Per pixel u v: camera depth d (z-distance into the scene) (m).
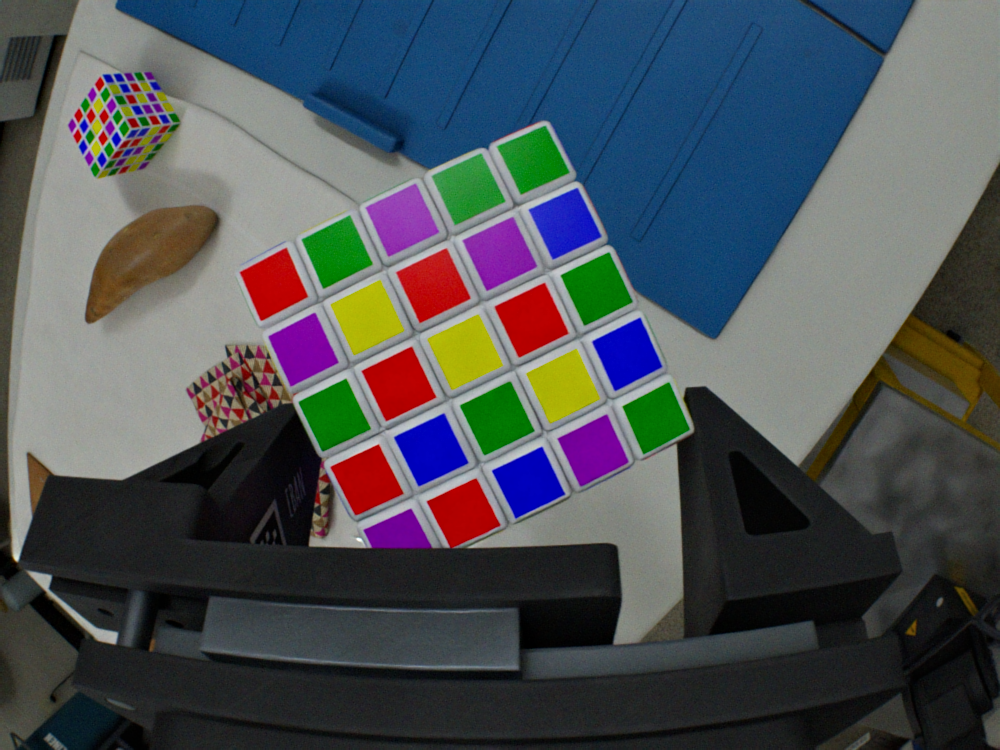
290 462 0.126
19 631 2.380
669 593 0.530
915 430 0.538
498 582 0.078
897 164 0.382
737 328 0.450
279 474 0.119
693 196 0.425
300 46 0.466
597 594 0.075
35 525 0.085
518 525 0.549
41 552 0.081
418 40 0.442
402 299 0.120
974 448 0.523
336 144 0.489
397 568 0.080
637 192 0.435
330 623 0.077
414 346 0.120
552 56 0.421
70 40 0.531
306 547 0.082
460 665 0.073
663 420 0.122
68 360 0.656
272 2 0.460
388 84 0.456
